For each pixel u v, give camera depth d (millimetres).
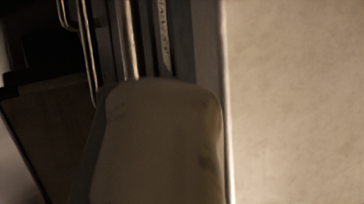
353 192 245
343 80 222
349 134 233
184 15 320
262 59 214
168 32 355
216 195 52
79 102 868
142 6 415
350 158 238
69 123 827
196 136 60
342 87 223
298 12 208
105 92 72
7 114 871
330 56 217
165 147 57
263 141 228
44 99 890
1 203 385
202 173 54
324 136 232
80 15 442
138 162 54
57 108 864
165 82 70
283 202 242
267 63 215
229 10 204
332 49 216
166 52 367
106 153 57
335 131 231
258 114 223
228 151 229
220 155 66
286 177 237
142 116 62
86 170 56
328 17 211
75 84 915
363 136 234
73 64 967
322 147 234
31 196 386
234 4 203
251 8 205
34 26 1163
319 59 217
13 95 912
